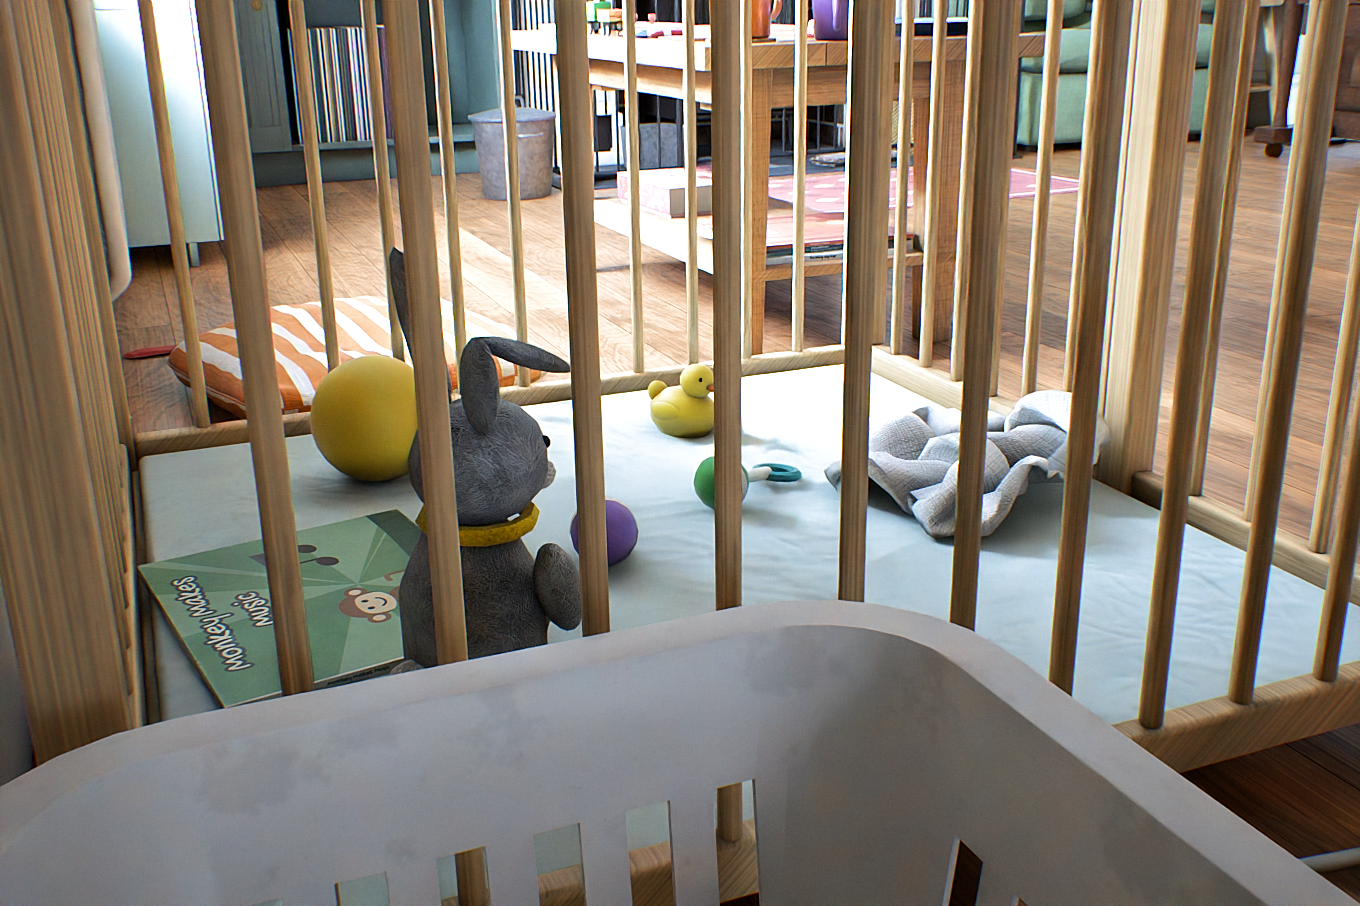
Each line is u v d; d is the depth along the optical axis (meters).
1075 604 0.743
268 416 0.543
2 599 0.938
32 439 0.501
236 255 0.521
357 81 3.852
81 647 0.531
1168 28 1.093
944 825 0.548
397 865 0.525
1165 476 0.755
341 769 0.509
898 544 1.107
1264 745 0.834
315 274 2.635
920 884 0.564
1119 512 1.165
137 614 1.000
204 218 2.710
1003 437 1.189
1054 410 1.197
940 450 1.202
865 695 0.572
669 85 2.017
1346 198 3.307
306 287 2.519
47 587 0.519
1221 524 1.121
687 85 1.483
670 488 1.241
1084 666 0.904
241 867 0.502
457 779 0.528
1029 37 1.857
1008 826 0.508
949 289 2.023
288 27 3.996
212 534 1.155
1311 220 0.727
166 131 1.296
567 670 0.538
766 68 1.724
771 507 1.191
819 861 0.591
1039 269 1.315
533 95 4.065
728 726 0.570
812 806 0.587
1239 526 1.103
